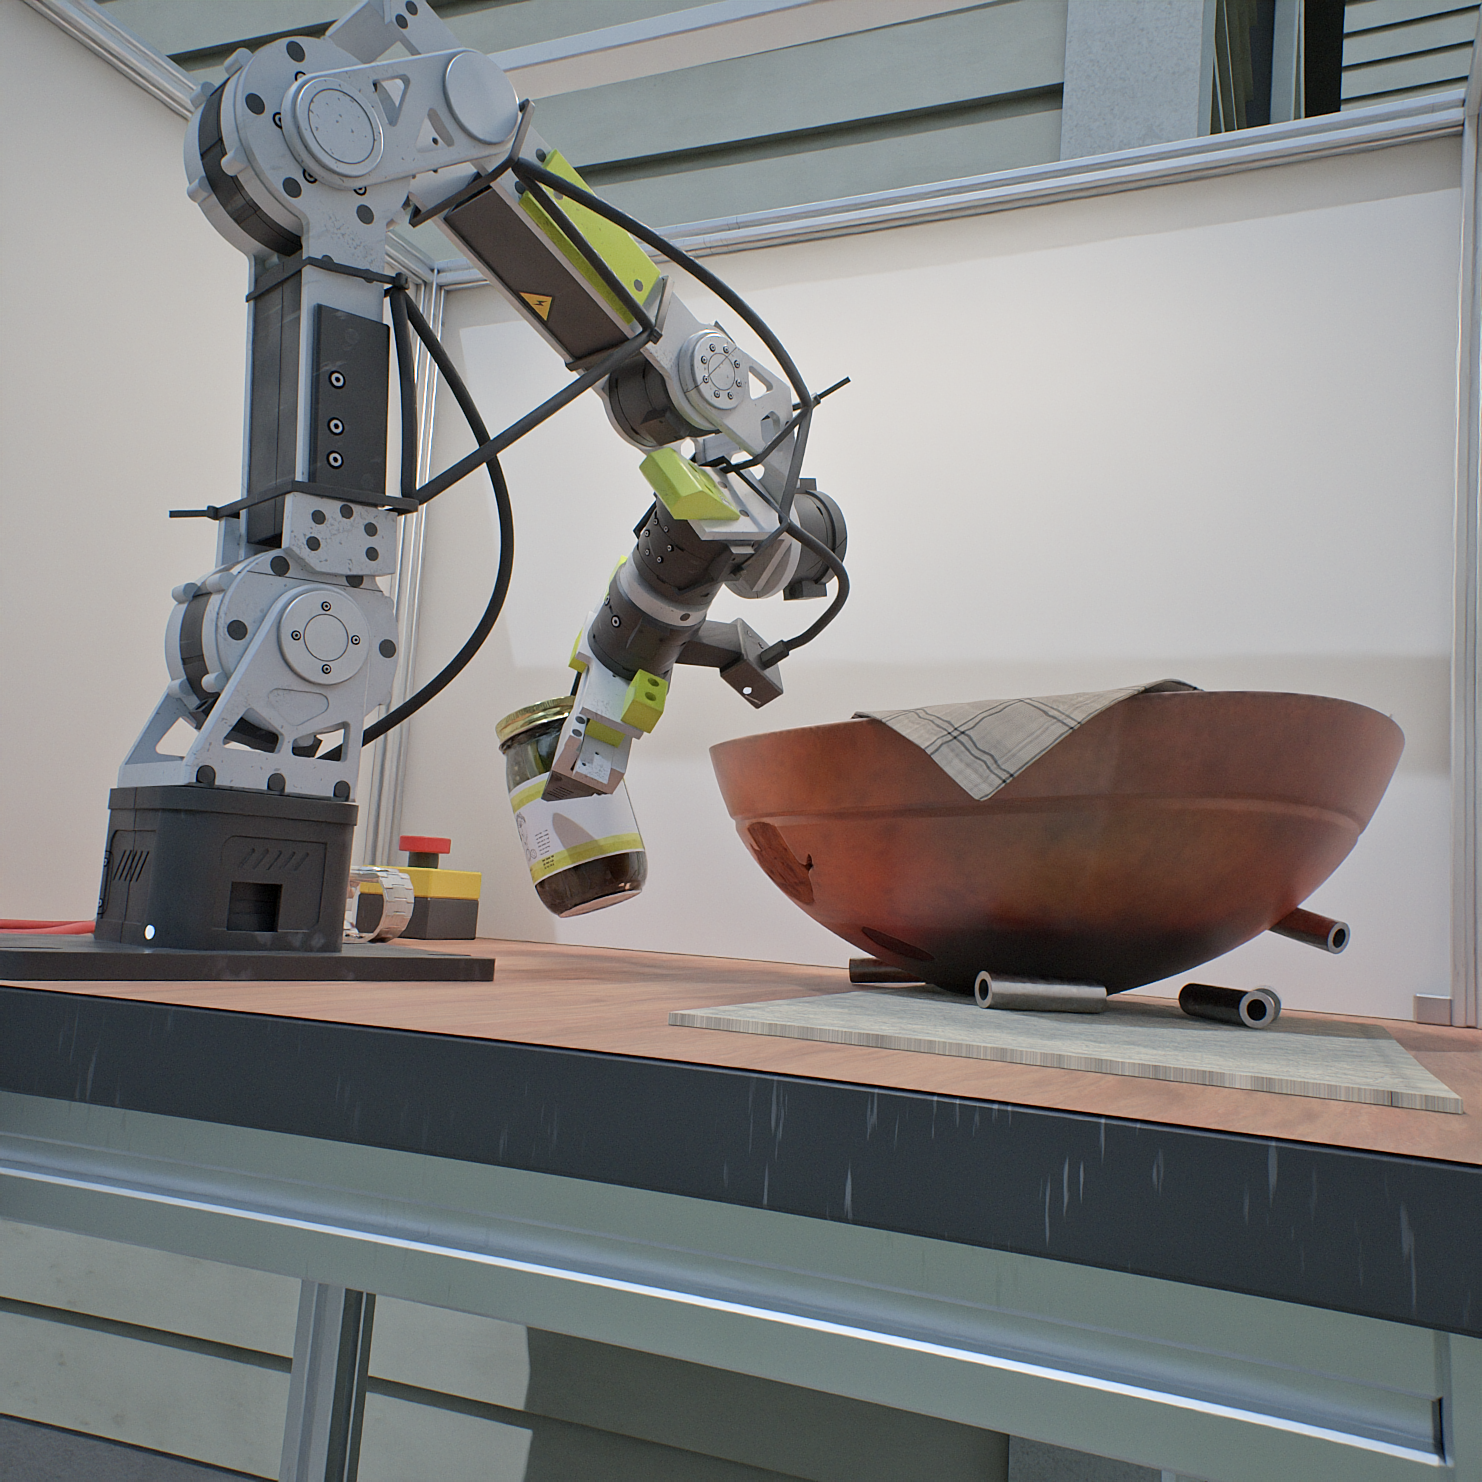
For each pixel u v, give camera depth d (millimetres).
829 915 694
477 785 1179
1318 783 598
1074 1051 437
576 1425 1246
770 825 678
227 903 574
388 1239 417
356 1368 1117
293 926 593
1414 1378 305
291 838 593
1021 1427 336
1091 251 1022
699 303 1154
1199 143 981
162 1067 447
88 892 939
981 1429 1109
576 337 777
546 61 944
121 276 961
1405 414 921
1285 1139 313
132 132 970
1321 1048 531
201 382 1025
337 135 624
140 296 975
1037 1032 502
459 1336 1297
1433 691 891
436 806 1193
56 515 914
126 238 965
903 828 611
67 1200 468
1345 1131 330
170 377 999
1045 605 1000
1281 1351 316
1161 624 965
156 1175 467
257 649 591
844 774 620
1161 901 609
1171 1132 322
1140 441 988
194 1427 1393
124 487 963
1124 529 984
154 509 986
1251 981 911
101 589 946
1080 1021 578
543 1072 391
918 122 1290
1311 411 945
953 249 1067
